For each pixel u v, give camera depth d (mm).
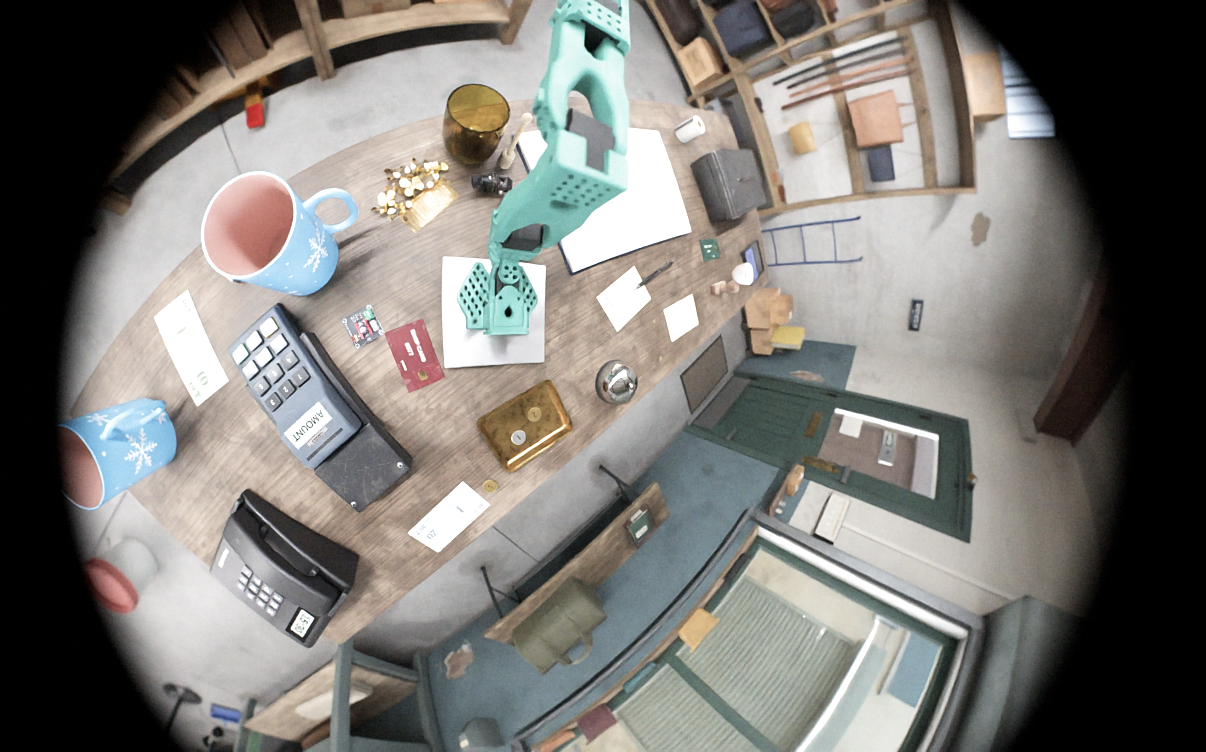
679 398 2095
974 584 389
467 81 705
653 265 479
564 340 413
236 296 141
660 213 442
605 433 1725
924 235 969
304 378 190
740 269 606
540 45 774
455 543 379
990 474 590
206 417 136
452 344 307
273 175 86
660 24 960
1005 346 717
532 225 209
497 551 1457
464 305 289
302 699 554
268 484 198
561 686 973
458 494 366
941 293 1060
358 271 228
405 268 260
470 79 707
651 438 2007
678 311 545
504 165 279
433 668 1182
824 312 2092
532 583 1593
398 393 292
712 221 543
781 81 991
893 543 794
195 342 114
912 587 575
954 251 827
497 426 381
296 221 113
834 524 1031
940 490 777
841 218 1449
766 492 1437
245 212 95
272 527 183
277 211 128
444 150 235
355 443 243
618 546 1395
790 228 1872
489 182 260
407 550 332
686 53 1099
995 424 690
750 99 1178
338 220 195
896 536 806
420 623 1224
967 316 937
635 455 1947
